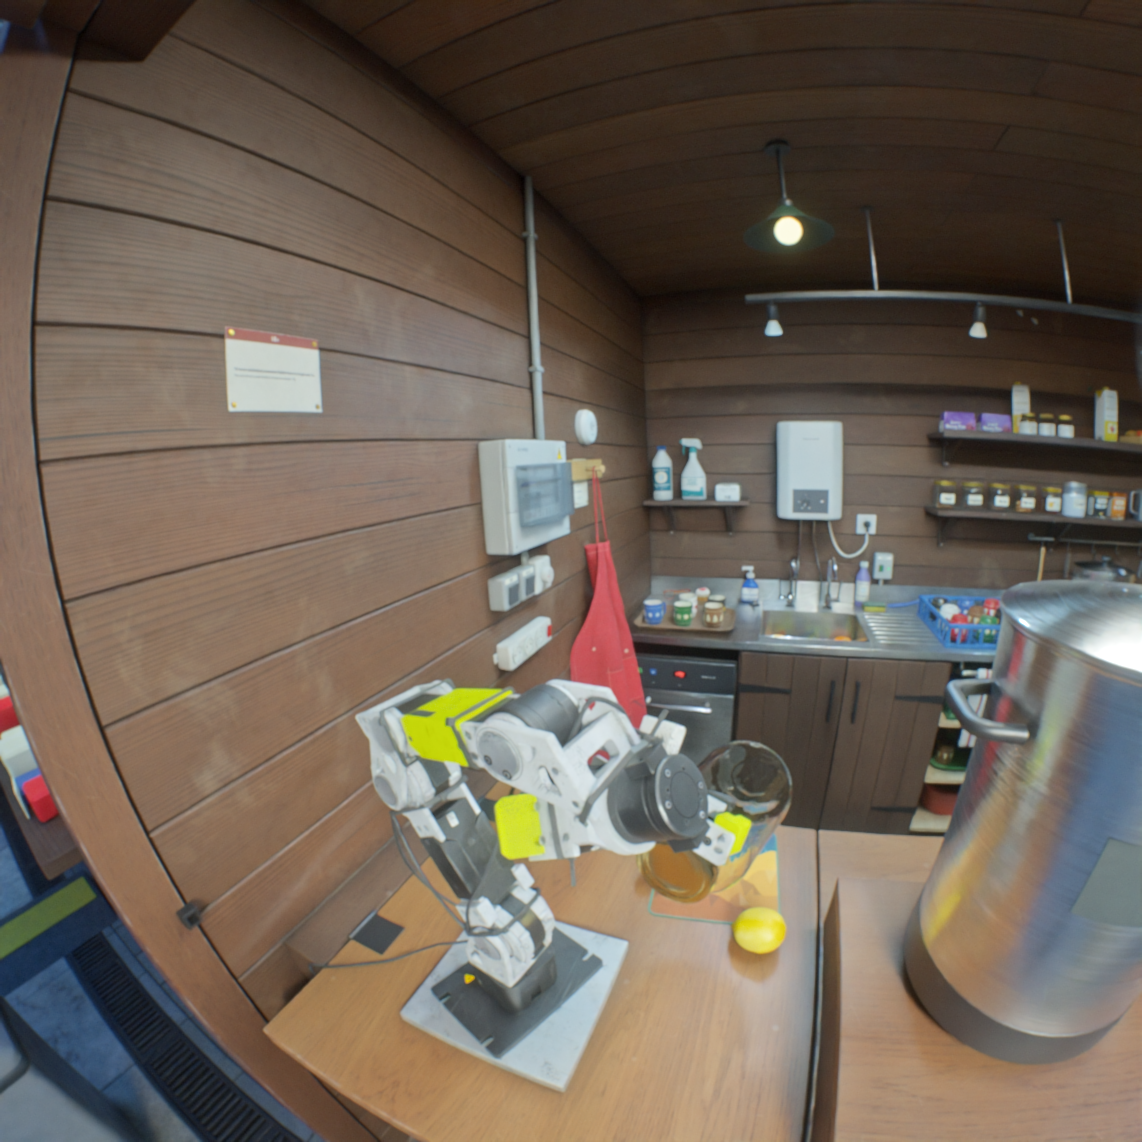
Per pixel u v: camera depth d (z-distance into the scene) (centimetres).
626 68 66.0
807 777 177.3
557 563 139.8
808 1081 35.3
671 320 210.4
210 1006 39.7
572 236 138.0
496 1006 45.0
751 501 218.2
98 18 17.3
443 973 50.0
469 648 100.4
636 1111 33.7
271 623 56.7
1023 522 172.8
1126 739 18.8
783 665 171.3
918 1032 30.0
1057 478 162.1
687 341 210.5
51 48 16.2
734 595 230.1
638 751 30.3
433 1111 33.1
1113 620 22.6
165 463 42.1
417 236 75.2
